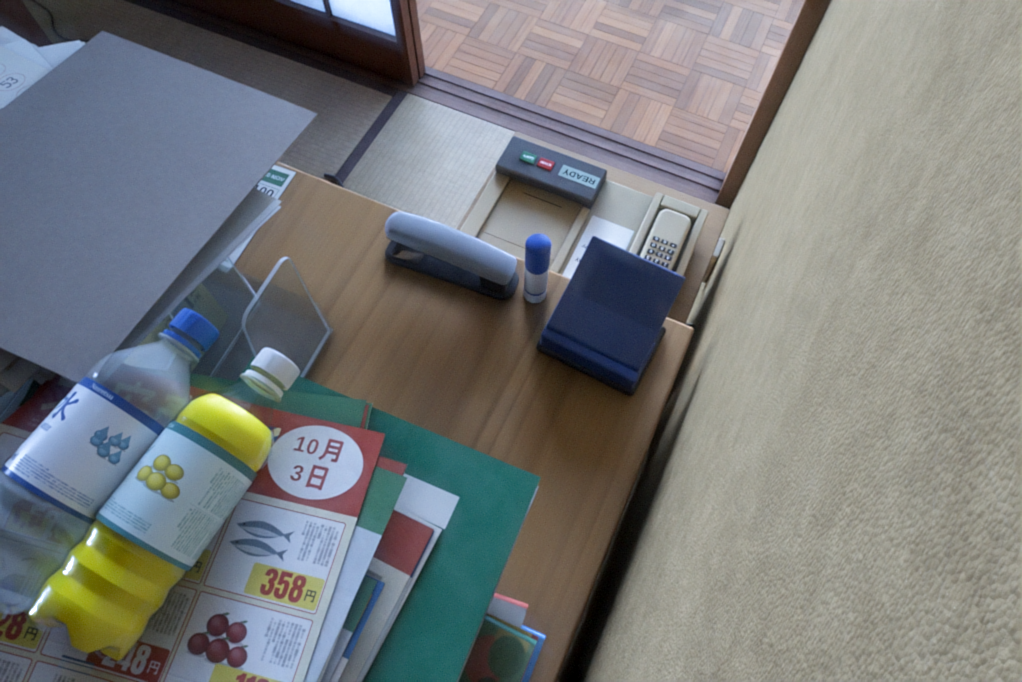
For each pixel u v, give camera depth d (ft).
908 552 0.461
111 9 6.272
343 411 1.677
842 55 2.046
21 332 1.525
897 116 1.020
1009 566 0.351
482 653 1.555
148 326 1.640
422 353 2.281
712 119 5.772
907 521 0.481
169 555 1.314
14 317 1.541
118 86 1.962
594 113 5.779
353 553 1.482
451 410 2.196
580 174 3.107
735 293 2.285
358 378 2.239
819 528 0.644
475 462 1.651
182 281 1.716
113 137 1.862
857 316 0.807
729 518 1.023
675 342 2.313
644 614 1.404
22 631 1.377
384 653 1.461
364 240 2.471
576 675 2.172
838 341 0.843
